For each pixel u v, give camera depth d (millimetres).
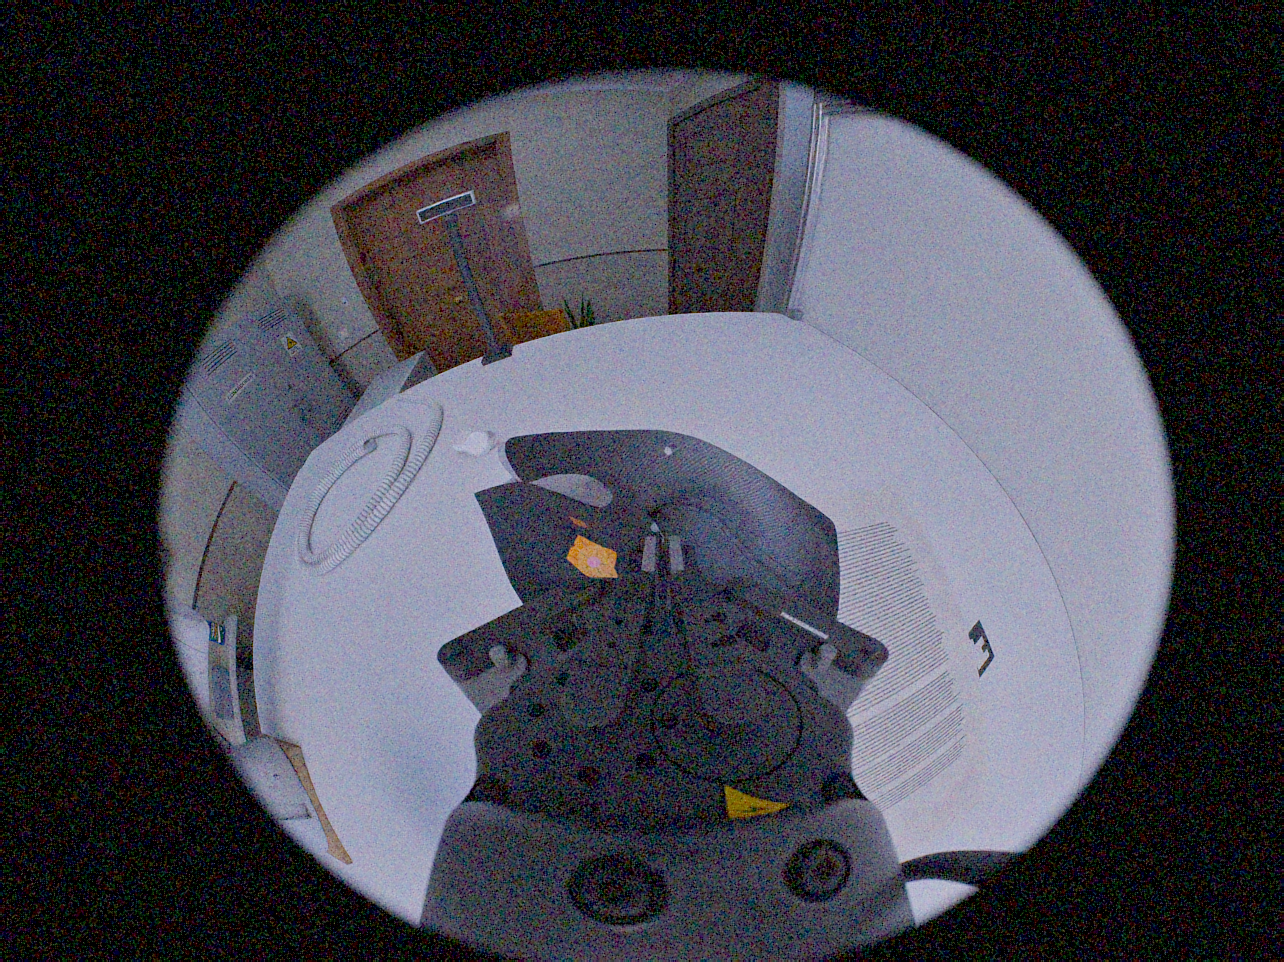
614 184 694
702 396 318
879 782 109
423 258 729
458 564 207
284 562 194
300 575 187
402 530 225
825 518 212
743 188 487
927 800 85
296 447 588
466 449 262
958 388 276
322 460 313
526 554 172
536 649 75
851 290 354
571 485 129
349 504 247
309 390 618
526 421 301
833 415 308
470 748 130
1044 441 160
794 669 76
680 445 122
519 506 155
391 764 104
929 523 226
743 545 167
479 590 196
